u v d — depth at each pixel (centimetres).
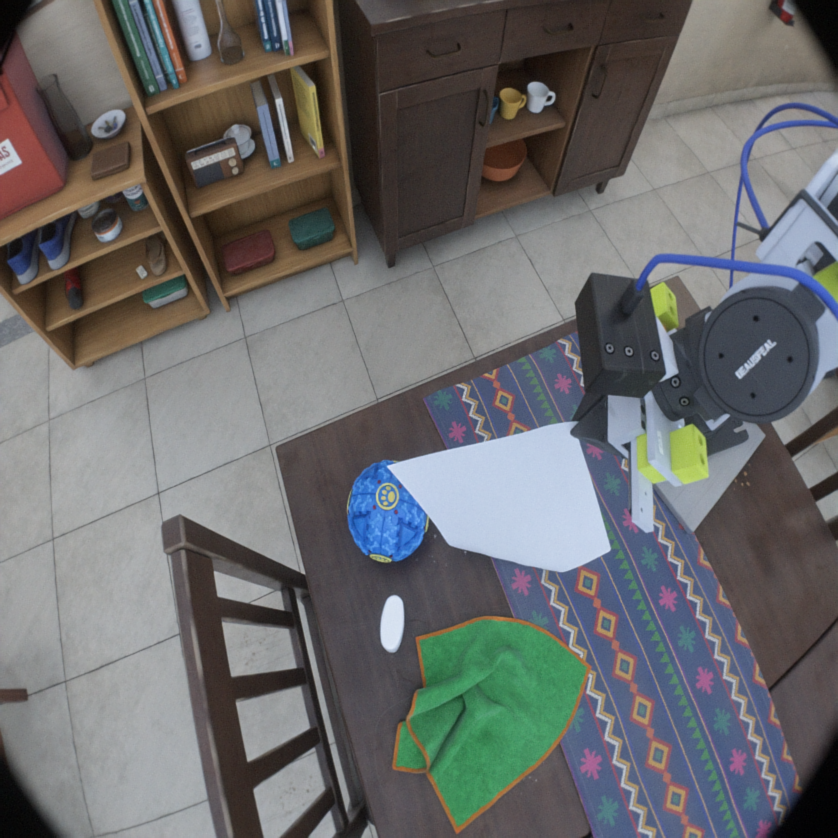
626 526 67.4
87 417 153.8
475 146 146.8
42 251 129.2
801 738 54.9
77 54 108.7
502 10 114.0
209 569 53.1
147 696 120.6
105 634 126.4
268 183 142.0
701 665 59.6
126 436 151.4
